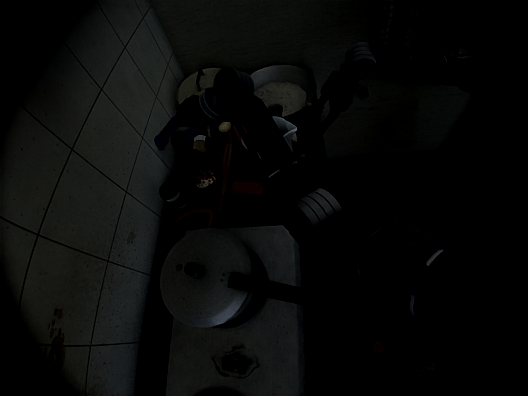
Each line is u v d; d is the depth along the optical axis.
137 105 0.732
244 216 0.781
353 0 0.780
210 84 0.923
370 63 0.496
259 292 0.410
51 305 0.409
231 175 0.841
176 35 0.920
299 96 0.954
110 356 0.538
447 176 1.529
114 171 0.622
